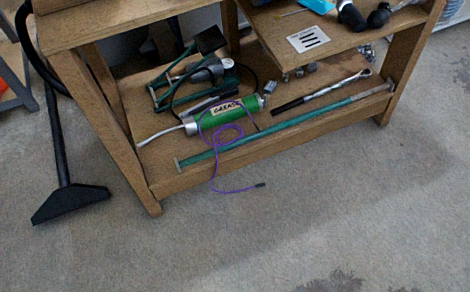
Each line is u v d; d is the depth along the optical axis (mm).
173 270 1138
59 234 1227
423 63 1523
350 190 1241
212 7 1427
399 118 1384
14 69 1526
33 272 1165
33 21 1848
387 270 1096
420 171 1261
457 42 1574
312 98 1199
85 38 629
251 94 1238
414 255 1114
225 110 1137
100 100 789
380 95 1199
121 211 1257
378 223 1174
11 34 1578
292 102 1182
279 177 1286
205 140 1117
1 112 1536
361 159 1302
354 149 1326
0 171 1378
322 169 1291
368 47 1594
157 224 1223
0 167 1388
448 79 1469
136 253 1175
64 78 676
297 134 1183
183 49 1608
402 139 1335
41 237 1226
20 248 1210
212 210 1236
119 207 1266
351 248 1138
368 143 1335
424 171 1260
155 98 1218
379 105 1245
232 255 1151
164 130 1142
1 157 1412
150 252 1174
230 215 1222
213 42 1129
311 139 1246
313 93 1199
